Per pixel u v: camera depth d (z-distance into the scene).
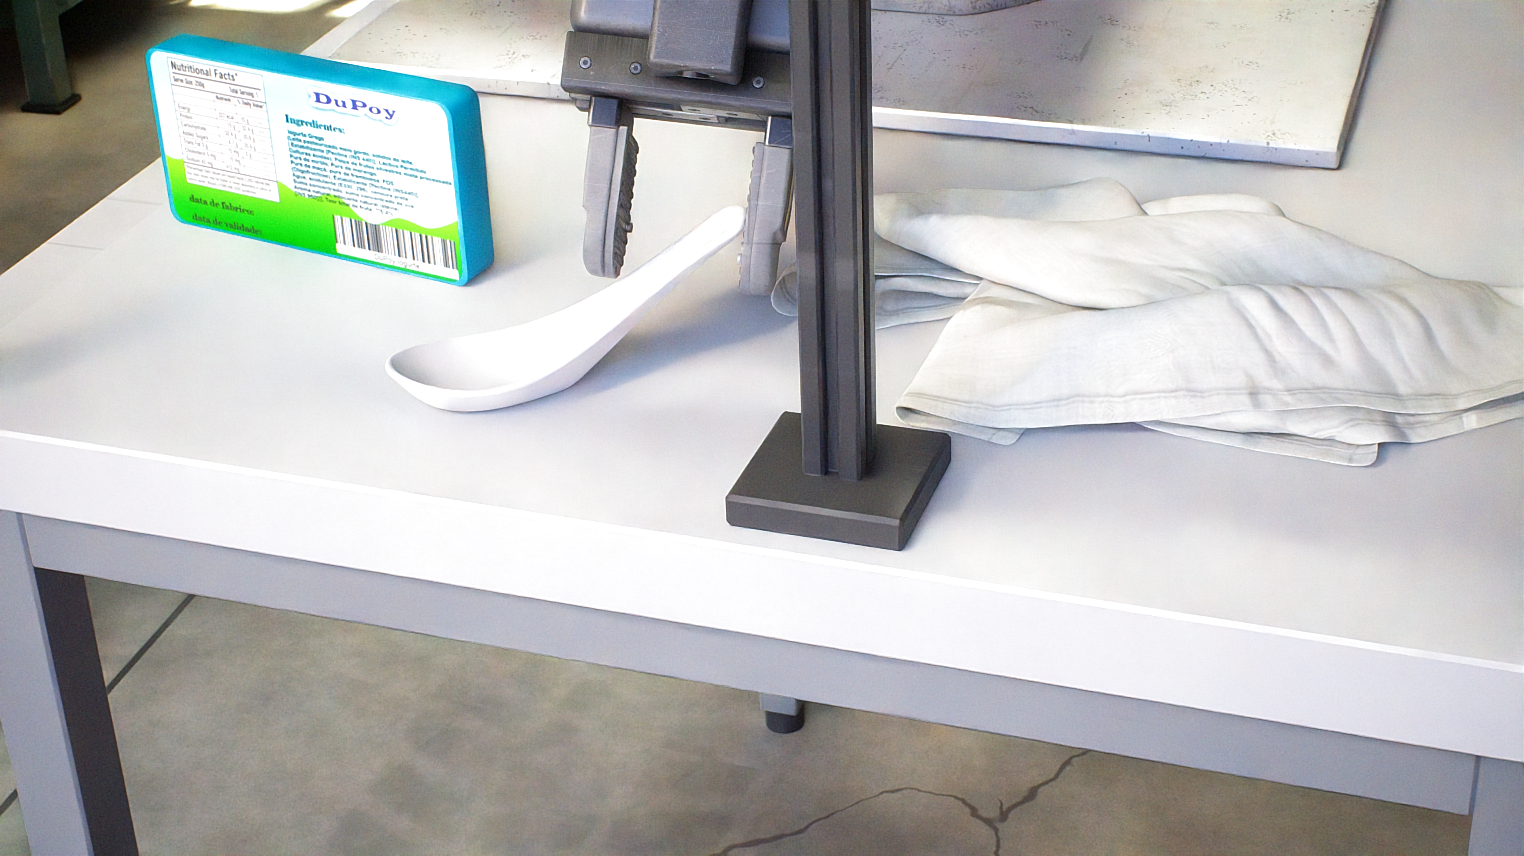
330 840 1.862
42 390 0.908
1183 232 0.923
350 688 2.033
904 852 1.826
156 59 0.996
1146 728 0.792
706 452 0.851
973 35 1.158
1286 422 0.838
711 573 0.807
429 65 1.150
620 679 2.030
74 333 0.947
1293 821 1.841
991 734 1.947
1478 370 0.877
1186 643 0.759
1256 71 1.107
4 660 0.953
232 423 0.881
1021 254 0.919
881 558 0.789
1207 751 0.788
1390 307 0.880
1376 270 0.924
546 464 0.848
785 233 0.898
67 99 3.172
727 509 0.806
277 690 2.034
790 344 0.918
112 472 0.873
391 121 0.949
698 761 1.931
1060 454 0.842
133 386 0.908
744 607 0.809
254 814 1.893
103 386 0.909
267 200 1.001
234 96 0.984
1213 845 1.820
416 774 1.929
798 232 0.770
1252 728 0.778
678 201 1.033
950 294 0.935
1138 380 0.848
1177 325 0.855
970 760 1.919
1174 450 0.841
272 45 3.338
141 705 2.022
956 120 1.076
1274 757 0.781
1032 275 0.913
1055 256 0.915
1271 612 0.755
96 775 0.986
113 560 0.908
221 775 1.937
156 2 3.504
